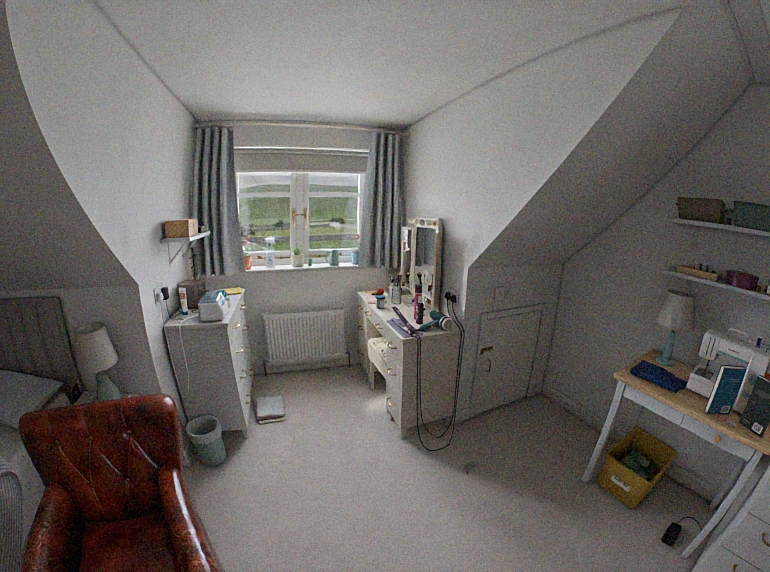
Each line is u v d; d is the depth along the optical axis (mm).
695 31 507
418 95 1773
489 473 1525
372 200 2492
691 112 874
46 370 820
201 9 682
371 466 1594
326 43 1106
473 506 1292
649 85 754
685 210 1111
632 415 1534
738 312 925
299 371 2656
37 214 541
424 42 1111
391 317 2021
